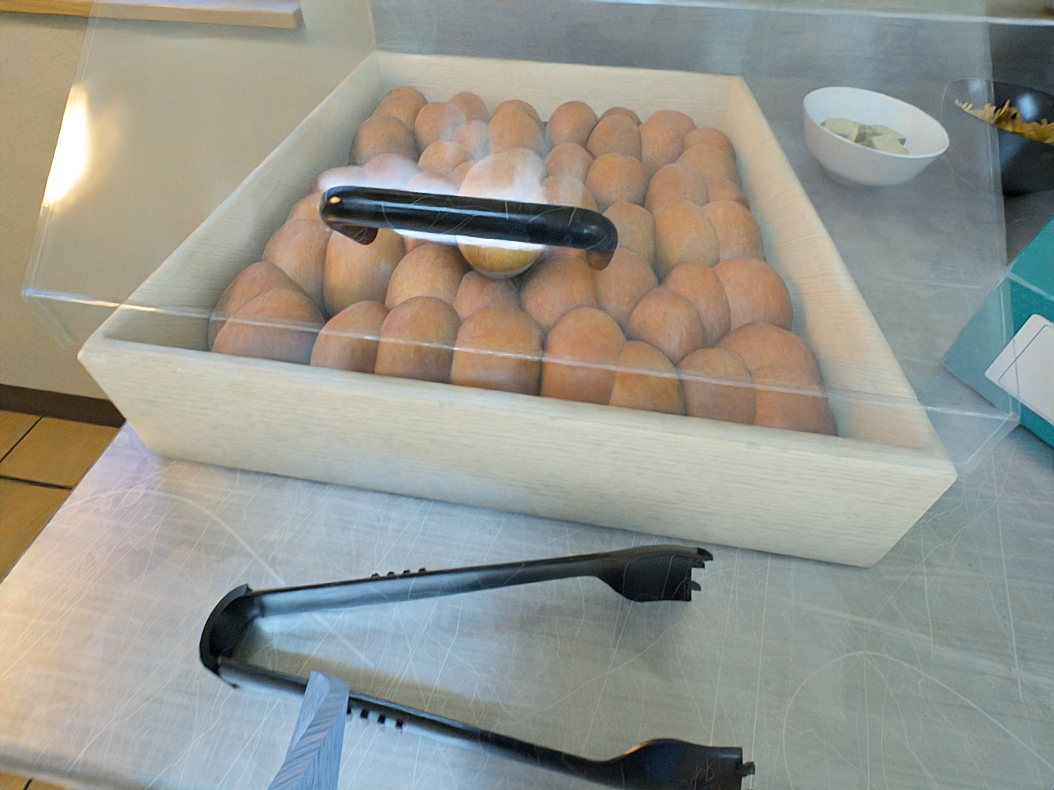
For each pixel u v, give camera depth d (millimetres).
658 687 193
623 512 224
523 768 176
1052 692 193
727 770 148
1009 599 216
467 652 200
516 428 197
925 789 173
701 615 210
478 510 241
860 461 182
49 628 204
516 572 203
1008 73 498
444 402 198
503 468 216
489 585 207
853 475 184
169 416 231
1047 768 177
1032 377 267
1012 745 182
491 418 196
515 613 210
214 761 176
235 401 215
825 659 200
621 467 203
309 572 220
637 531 235
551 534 233
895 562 226
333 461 234
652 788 153
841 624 208
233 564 222
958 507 245
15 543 1075
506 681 193
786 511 205
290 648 200
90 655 197
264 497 244
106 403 1225
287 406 211
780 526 212
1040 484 254
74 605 210
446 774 174
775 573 222
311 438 224
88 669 194
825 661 199
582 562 201
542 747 160
